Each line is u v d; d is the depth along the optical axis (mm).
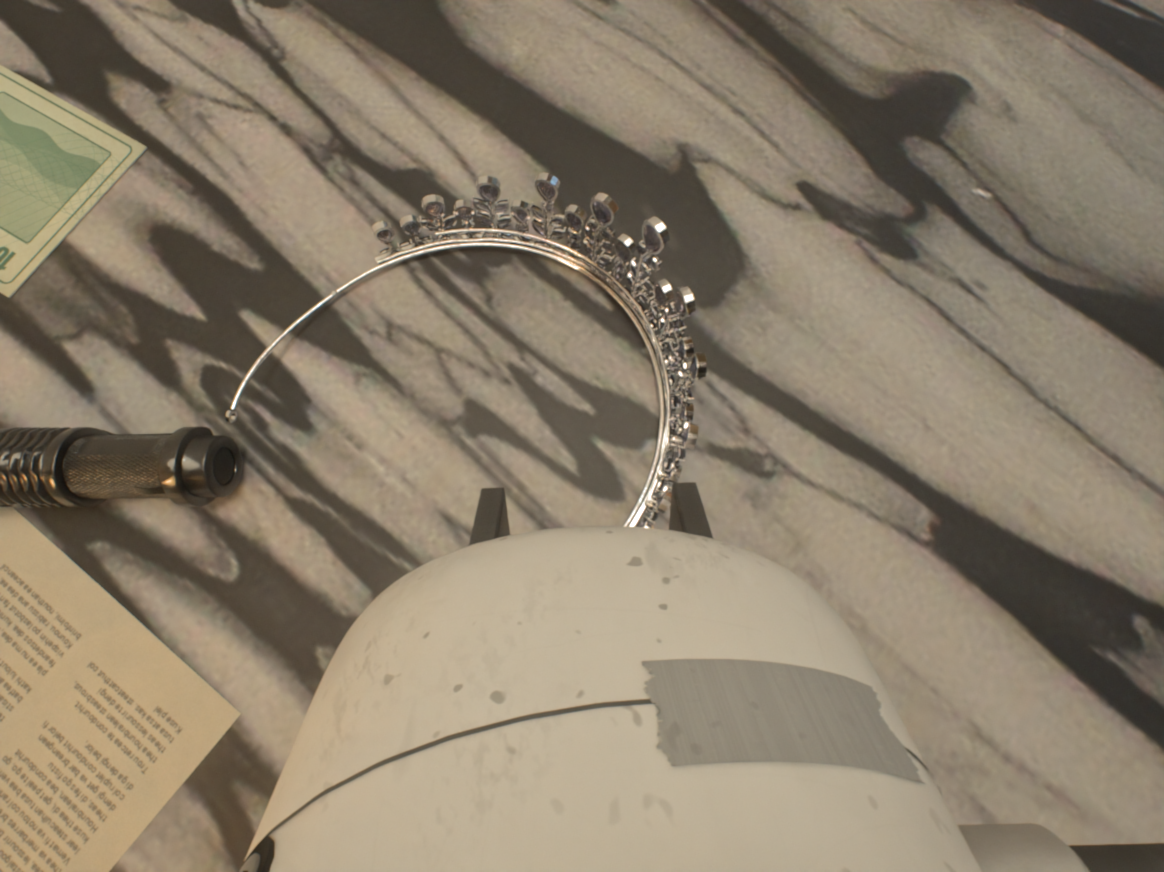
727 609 59
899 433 198
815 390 201
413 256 206
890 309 209
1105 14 246
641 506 184
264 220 211
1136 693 180
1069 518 193
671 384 194
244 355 198
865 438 197
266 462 190
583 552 65
